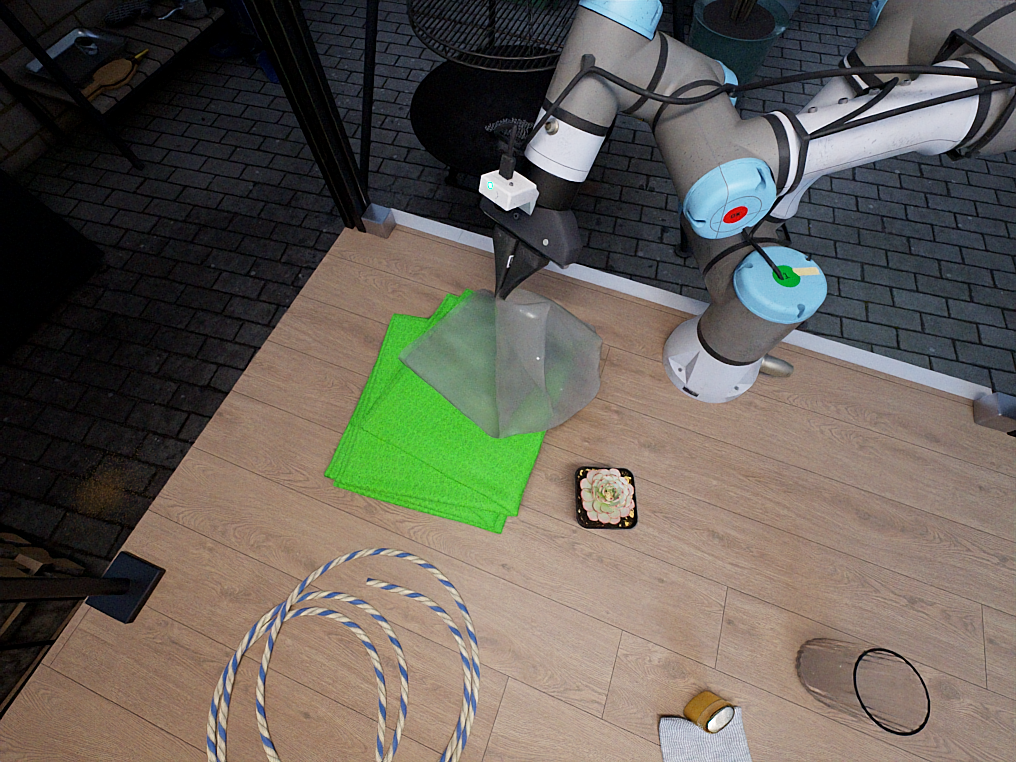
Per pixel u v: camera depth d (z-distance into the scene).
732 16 1.906
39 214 1.482
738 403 0.629
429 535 0.555
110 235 1.849
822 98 0.428
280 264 1.784
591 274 0.728
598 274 0.728
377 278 0.722
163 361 1.600
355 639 0.507
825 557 0.543
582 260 1.790
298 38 0.510
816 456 0.596
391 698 0.484
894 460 0.594
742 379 0.604
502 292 0.504
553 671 0.494
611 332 0.678
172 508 0.569
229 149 2.068
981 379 1.564
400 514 0.565
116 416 1.511
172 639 0.507
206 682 0.490
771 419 0.618
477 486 0.528
